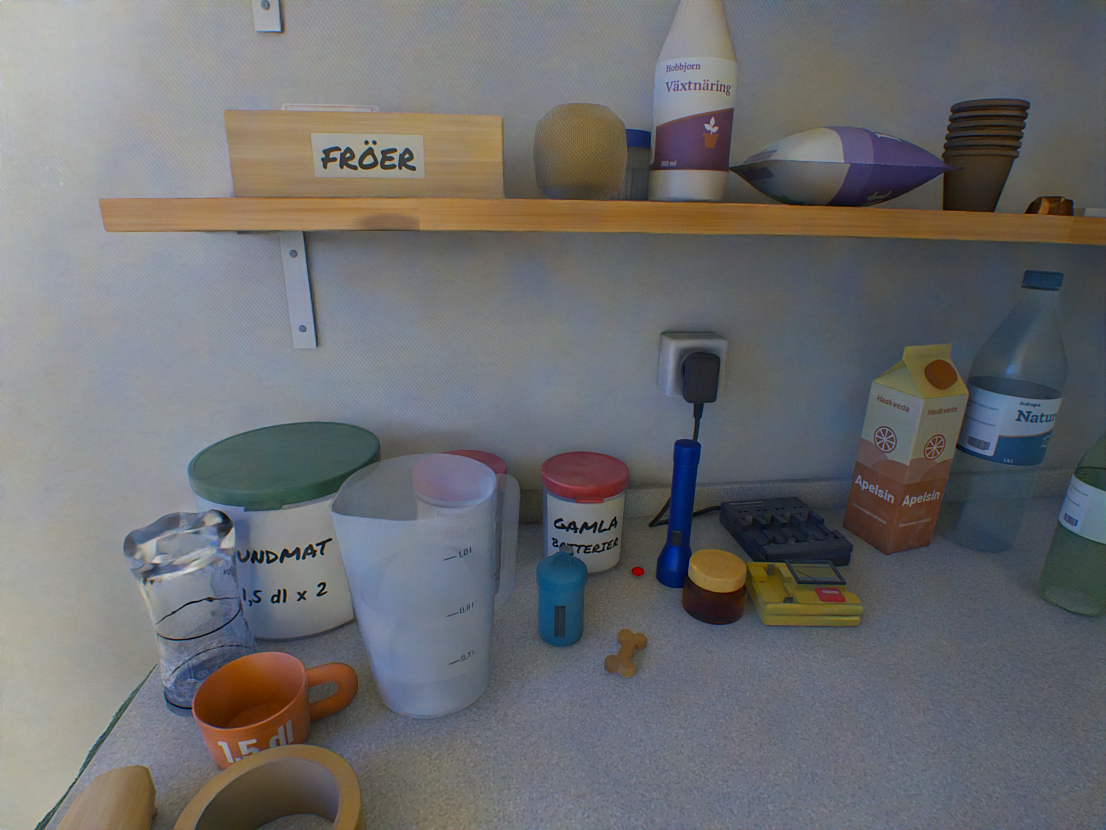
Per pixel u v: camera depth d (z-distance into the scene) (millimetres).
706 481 750
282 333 629
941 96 622
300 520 483
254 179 425
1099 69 630
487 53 562
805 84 603
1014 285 707
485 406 683
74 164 552
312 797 362
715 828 364
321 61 548
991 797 381
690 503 579
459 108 576
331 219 400
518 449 706
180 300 606
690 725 440
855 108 617
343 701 437
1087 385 769
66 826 316
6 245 568
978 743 423
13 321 593
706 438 730
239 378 640
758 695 468
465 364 664
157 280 597
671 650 516
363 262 614
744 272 664
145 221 386
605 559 619
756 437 737
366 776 395
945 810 373
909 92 617
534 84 576
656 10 565
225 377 638
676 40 464
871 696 467
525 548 670
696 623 551
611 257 642
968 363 736
